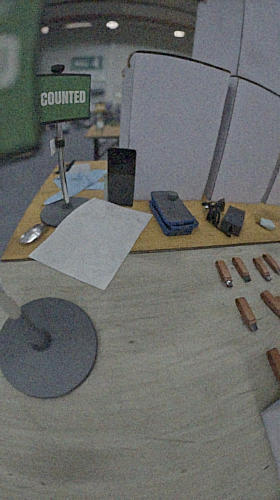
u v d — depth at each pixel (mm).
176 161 482
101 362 210
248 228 493
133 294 299
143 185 517
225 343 241
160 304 288
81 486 79
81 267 329
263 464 92
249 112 398
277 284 336
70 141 4990
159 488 87
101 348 225
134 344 235
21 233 388
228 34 272
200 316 276
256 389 182
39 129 74
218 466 105
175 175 512
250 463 99
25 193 2090
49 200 508
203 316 276
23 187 2236
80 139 5259
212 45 355
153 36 8490
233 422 151
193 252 390
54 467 92
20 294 268
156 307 284
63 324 231
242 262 362
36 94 61
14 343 195
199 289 317
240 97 366
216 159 522
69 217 426
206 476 96
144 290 307
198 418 160
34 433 121
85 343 218
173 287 316
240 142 463
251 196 613
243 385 189
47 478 77
